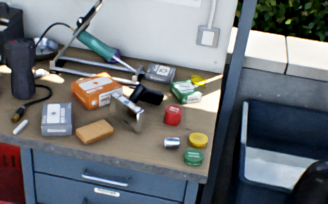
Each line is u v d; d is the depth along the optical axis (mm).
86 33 1741
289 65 1880
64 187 1630
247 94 2001
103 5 1859
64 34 1970
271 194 1563
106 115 1613
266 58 1885
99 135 1485
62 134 1495
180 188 1525
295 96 1961
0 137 1481
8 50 1520
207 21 1813
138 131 1543
